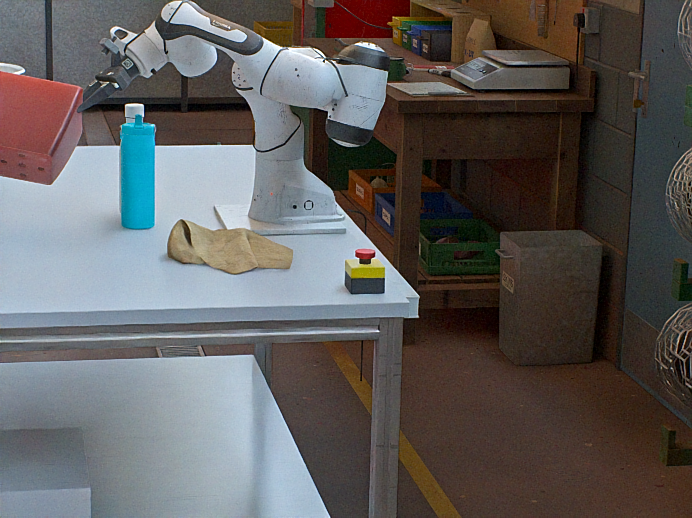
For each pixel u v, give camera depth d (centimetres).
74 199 409.4
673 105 524.4
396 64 613.6
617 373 572.3
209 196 416.9
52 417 444.1
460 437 506.5
